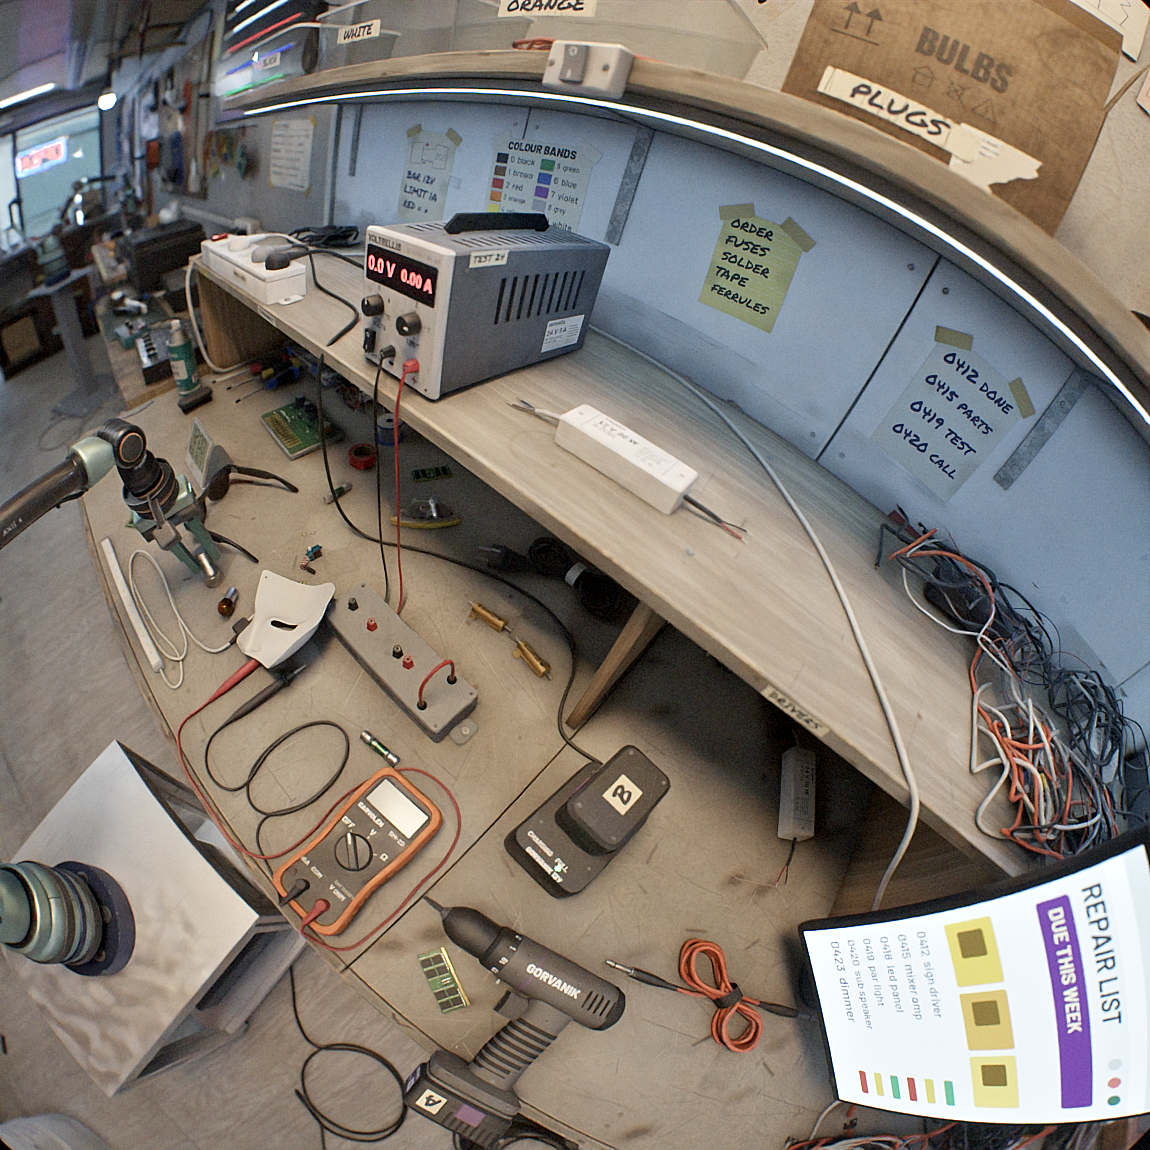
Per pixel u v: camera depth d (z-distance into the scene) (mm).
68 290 1274
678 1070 313
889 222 339
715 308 533
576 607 696
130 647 457
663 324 589
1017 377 337
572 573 697
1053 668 408
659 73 194
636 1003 366
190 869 441
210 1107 392
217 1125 359
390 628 553
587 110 405
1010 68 88
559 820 417
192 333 882
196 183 1155
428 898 380
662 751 578
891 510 521
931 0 85
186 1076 427
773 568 395
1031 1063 85
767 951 421
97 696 979
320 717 495
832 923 323
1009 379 345
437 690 519
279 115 753
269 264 493
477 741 532
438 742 518
